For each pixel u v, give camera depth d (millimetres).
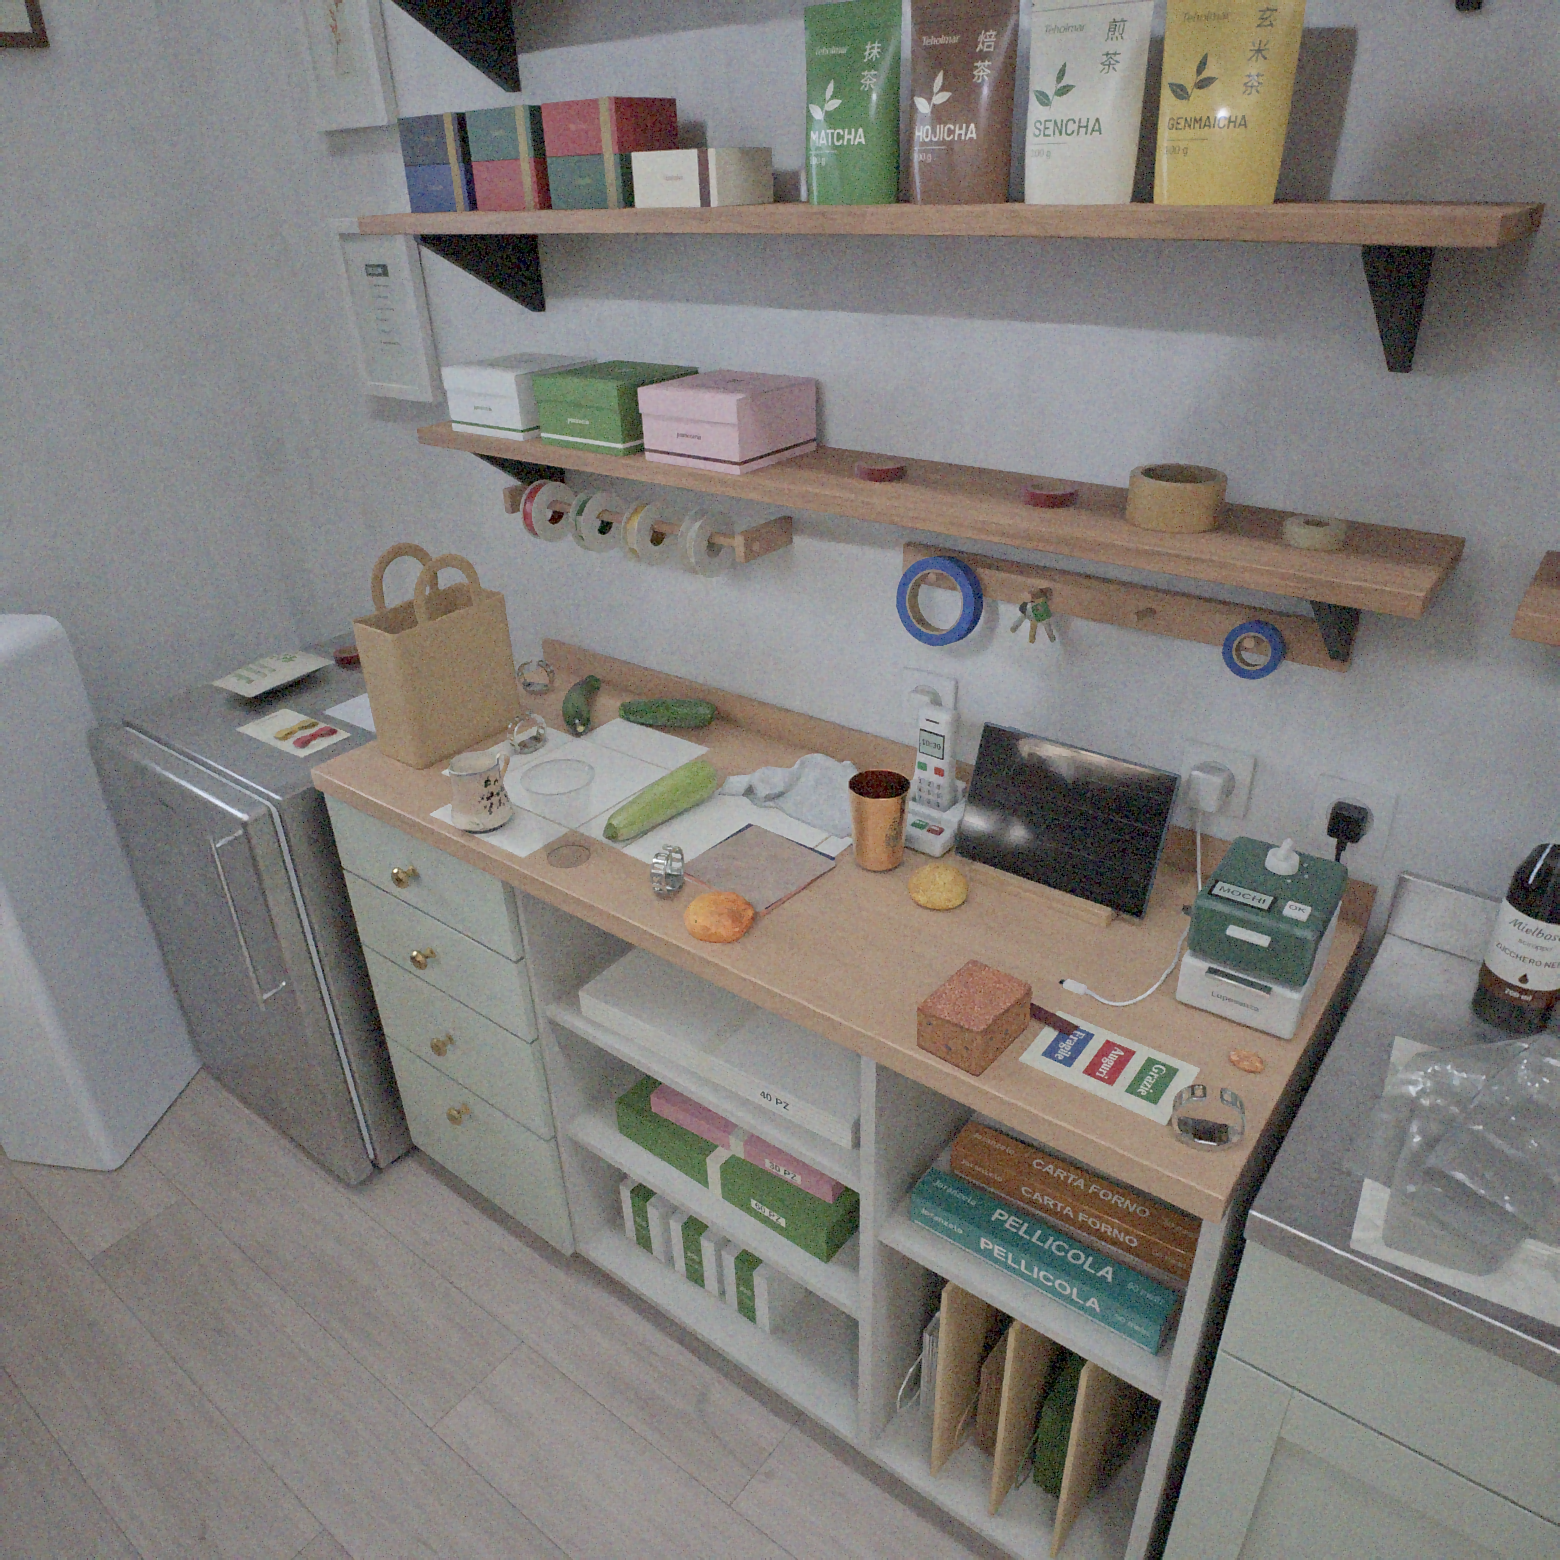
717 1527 1591
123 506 2266
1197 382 1203
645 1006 1590
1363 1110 1057
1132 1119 1060
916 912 1364
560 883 1444
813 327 1468
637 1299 1928
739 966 1284
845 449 1504
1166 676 1357
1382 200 1024
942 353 1371
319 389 2208
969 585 1402
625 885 1435
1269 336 1141
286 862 1824
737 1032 1536
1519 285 996
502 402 1614
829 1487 1637
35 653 1954
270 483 2462
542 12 1532
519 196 1453
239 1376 1815
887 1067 1264
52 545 2180
